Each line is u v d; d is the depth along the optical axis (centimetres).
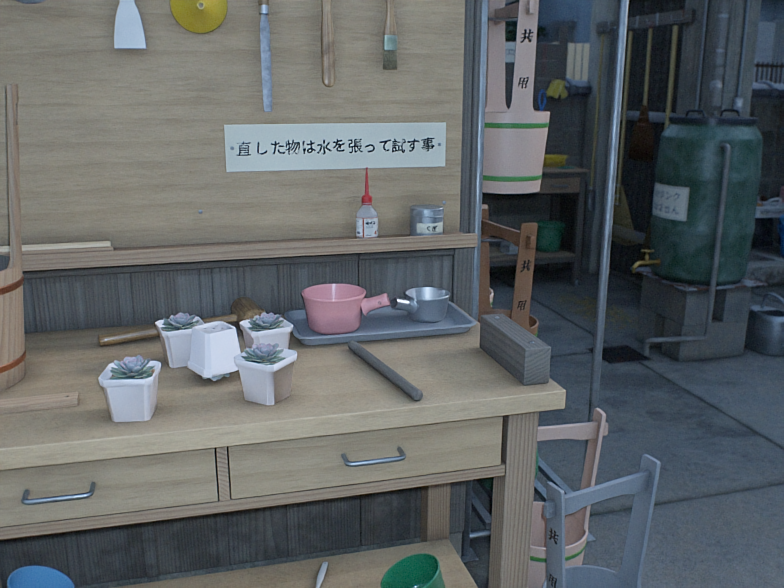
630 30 513.7
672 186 369.9
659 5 481.7
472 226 187.0
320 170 171.0
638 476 167.7
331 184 172.4
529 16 191.6
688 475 268.8
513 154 203.2
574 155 560.9
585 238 566.3
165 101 158.8
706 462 278.2
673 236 373.8
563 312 466.4
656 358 386.8
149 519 125.9
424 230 171.5
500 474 141.5
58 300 167.0
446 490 192.7
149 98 157.9
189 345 145.4
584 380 357.5
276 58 162.4
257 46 160.8
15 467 113.5
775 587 207.0
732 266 369.6
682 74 443.1
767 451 286.4
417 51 169.8
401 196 177.4
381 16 165.8
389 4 162.6
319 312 161.7
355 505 199.4
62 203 158.6
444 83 173.2
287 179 169.6
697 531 234.3
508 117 200.0
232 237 169.7
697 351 383.1
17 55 149.4
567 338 417.8
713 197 359.5
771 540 229.1
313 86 165.9
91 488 119.5
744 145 354.1
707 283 372.3
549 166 526.8
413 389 130.6
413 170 176.5
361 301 164.4
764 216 566.7
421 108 173.3
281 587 176.3
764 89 580.6
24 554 179.6
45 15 148.9
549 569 164.7
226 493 128.2
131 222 163.2
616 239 551.3
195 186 164.8
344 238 173.9
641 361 382.5
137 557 187.3
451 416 130.6
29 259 148.5
